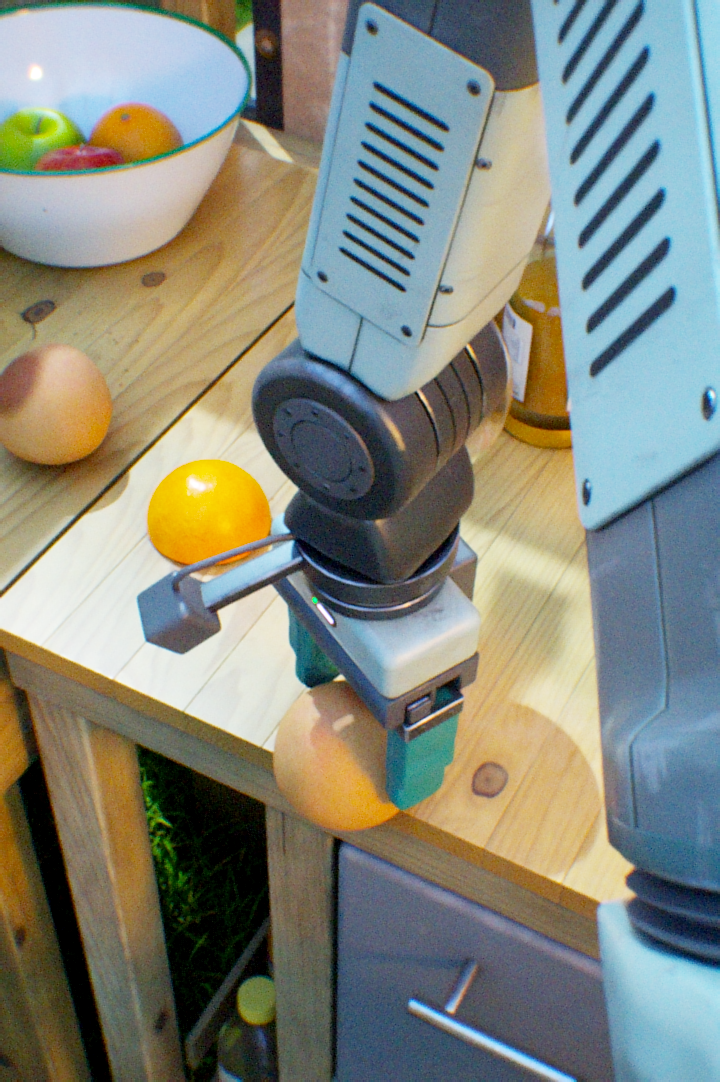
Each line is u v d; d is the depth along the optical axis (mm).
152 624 573
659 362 195
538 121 397
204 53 1117
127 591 838
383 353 472
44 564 852
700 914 177
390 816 707
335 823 699
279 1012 989
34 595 834
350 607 587
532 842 723
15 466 913
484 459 929
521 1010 818
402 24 380
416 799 685
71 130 1087
